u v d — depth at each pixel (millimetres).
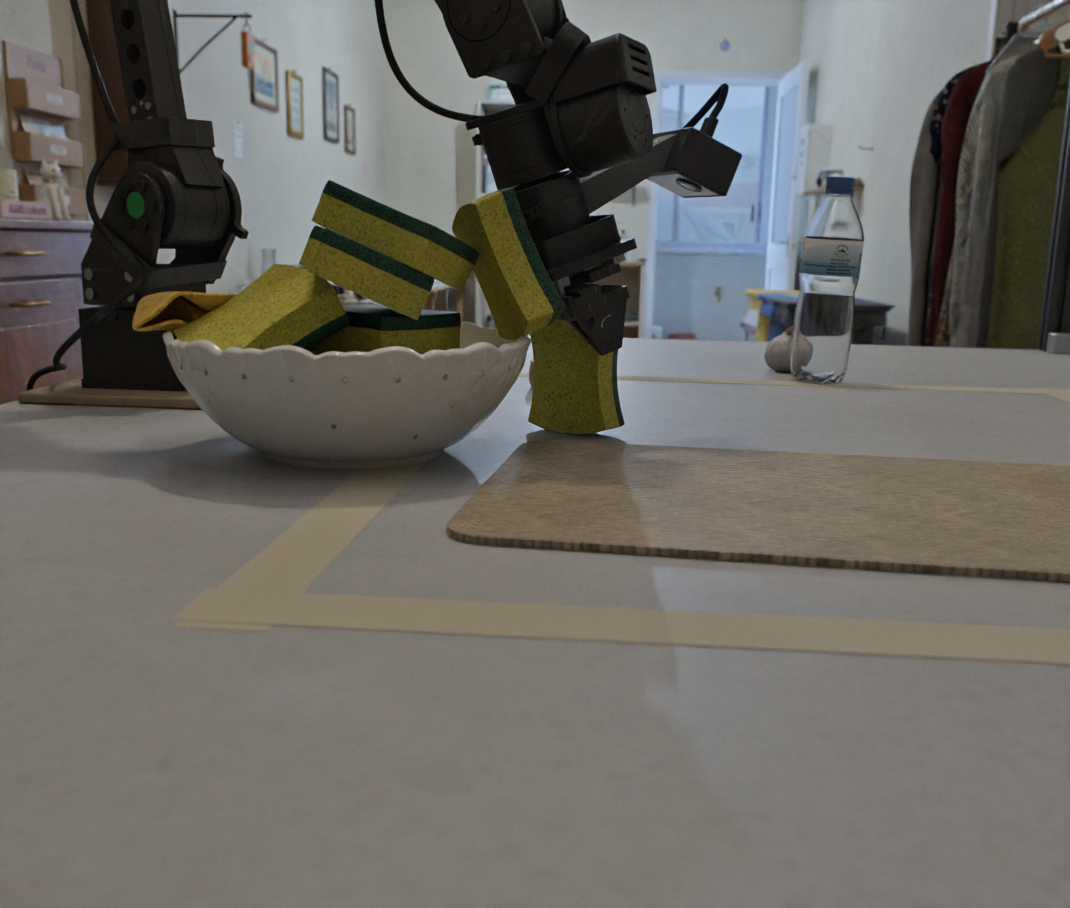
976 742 303
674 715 316
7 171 2711
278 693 326
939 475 641
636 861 241
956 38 3984
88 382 894
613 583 438
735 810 264
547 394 779
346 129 6503
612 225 719
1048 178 2088
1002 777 283
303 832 250
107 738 294
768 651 368
